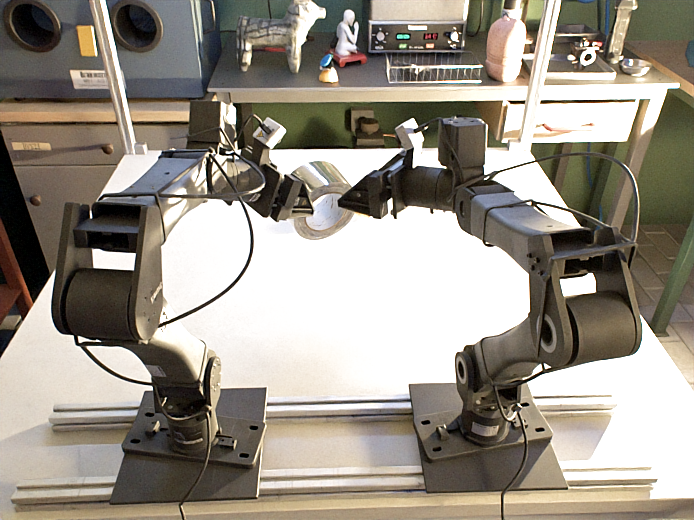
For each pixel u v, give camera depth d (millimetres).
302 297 1177
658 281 2448
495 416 812
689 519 929
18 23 1714
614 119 1865
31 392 972
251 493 786
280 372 1012
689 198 2735
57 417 893
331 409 909
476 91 1790
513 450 845
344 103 2394
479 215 718
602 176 2574
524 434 806
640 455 885
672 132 2543
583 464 835
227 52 2008
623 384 999
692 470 866
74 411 909
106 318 534
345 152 1722
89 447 886
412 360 1038
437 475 810
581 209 2739
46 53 1734
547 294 555
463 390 812
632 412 951
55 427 902
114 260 1273
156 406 795
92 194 1943
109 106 1812
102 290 536
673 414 949
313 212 973
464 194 766
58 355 1040
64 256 541
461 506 819
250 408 901
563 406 925
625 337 544
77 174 1900
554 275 546
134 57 1752
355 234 1366
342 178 986
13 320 2213
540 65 1604
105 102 1838
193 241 1336
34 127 1806
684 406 962
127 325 535
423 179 858
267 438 901
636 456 883
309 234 1014
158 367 711
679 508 842
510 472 816
